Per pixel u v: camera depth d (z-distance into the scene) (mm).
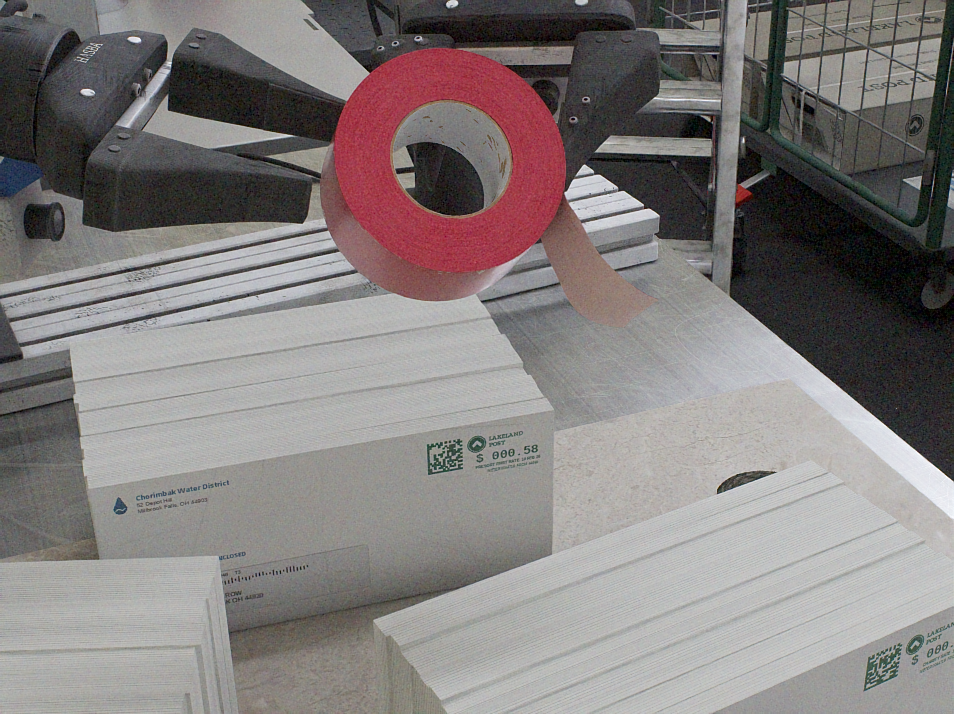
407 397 793
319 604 794
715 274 2329
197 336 855
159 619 633
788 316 2793
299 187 560
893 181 2846
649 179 3389
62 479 922
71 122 546
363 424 768
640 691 588
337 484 761
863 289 2886
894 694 639
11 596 648
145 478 727
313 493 759
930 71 3003
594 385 1012
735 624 623
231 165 552
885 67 3030
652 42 638
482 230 573
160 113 1502
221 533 754
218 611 669
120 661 611
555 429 963
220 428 768
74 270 1091
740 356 1043
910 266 2972
